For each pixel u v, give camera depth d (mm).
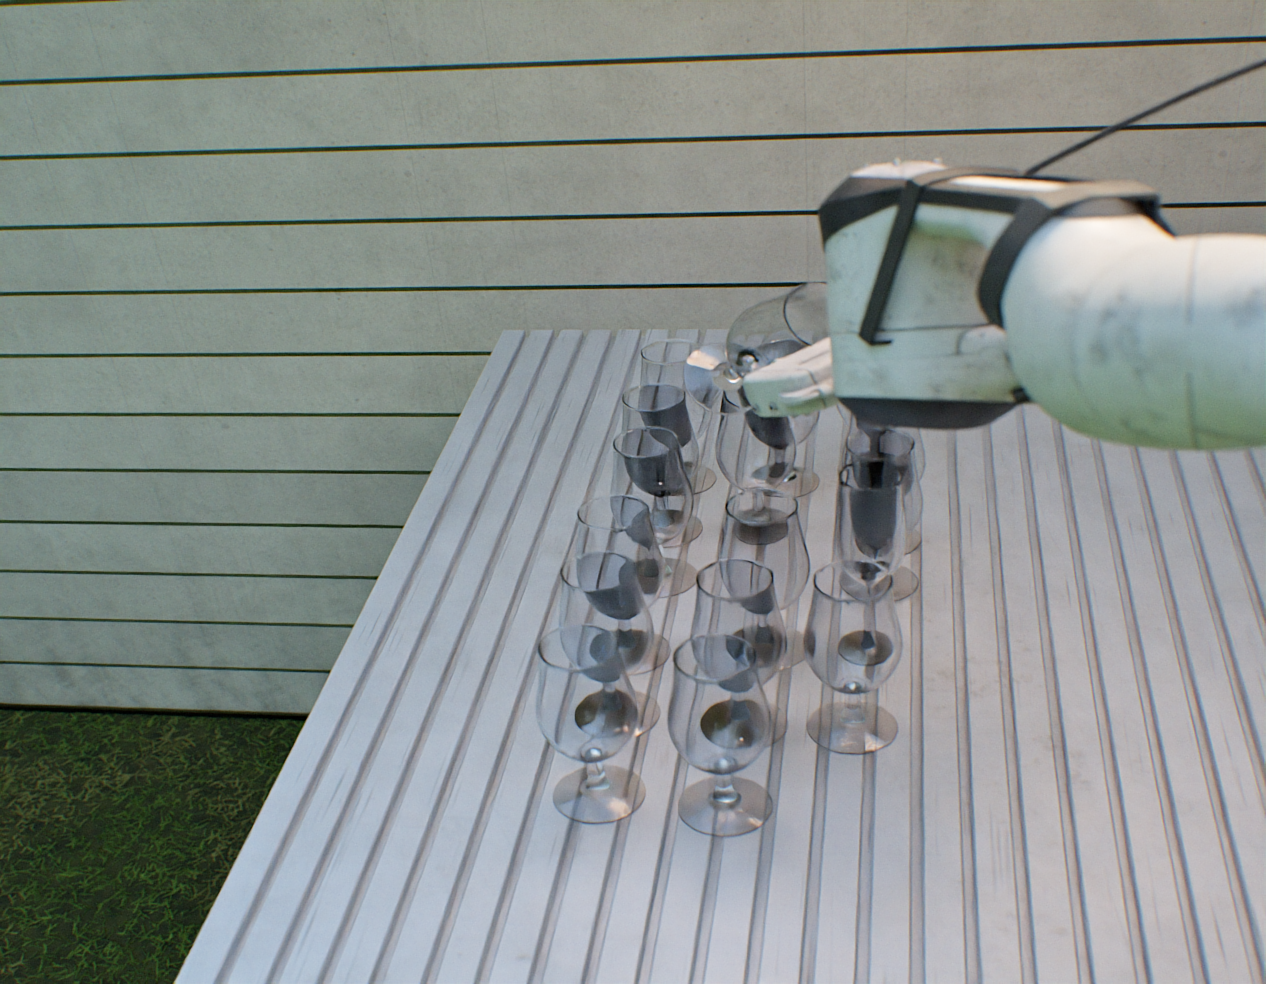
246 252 2222
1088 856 1215
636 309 2195
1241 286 650
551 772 1345
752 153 2029
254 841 1300
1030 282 777
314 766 1375
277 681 2755
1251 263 656
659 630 1508
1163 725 1338
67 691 2844
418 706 1436
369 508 2483
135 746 2768
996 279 805
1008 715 1381
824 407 1120
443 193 2124
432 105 2047
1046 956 1135
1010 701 1397
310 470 2451
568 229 2132
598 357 2023
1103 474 1710
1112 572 1533
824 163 2024
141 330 2330
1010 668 1420
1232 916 1153
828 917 1182
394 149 2093
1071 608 1489
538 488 1753
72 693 2845
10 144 2166
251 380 2359
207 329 2313
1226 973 1109
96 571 2648
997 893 1190
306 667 2723
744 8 1914
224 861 2504
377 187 2131
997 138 1973
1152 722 1359
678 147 2037
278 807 1333
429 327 2259
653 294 2177
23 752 2777
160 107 2101
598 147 2052
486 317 2236
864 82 1951
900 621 1491
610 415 1886
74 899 2456
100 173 2175
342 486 2463
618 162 2062
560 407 1914
